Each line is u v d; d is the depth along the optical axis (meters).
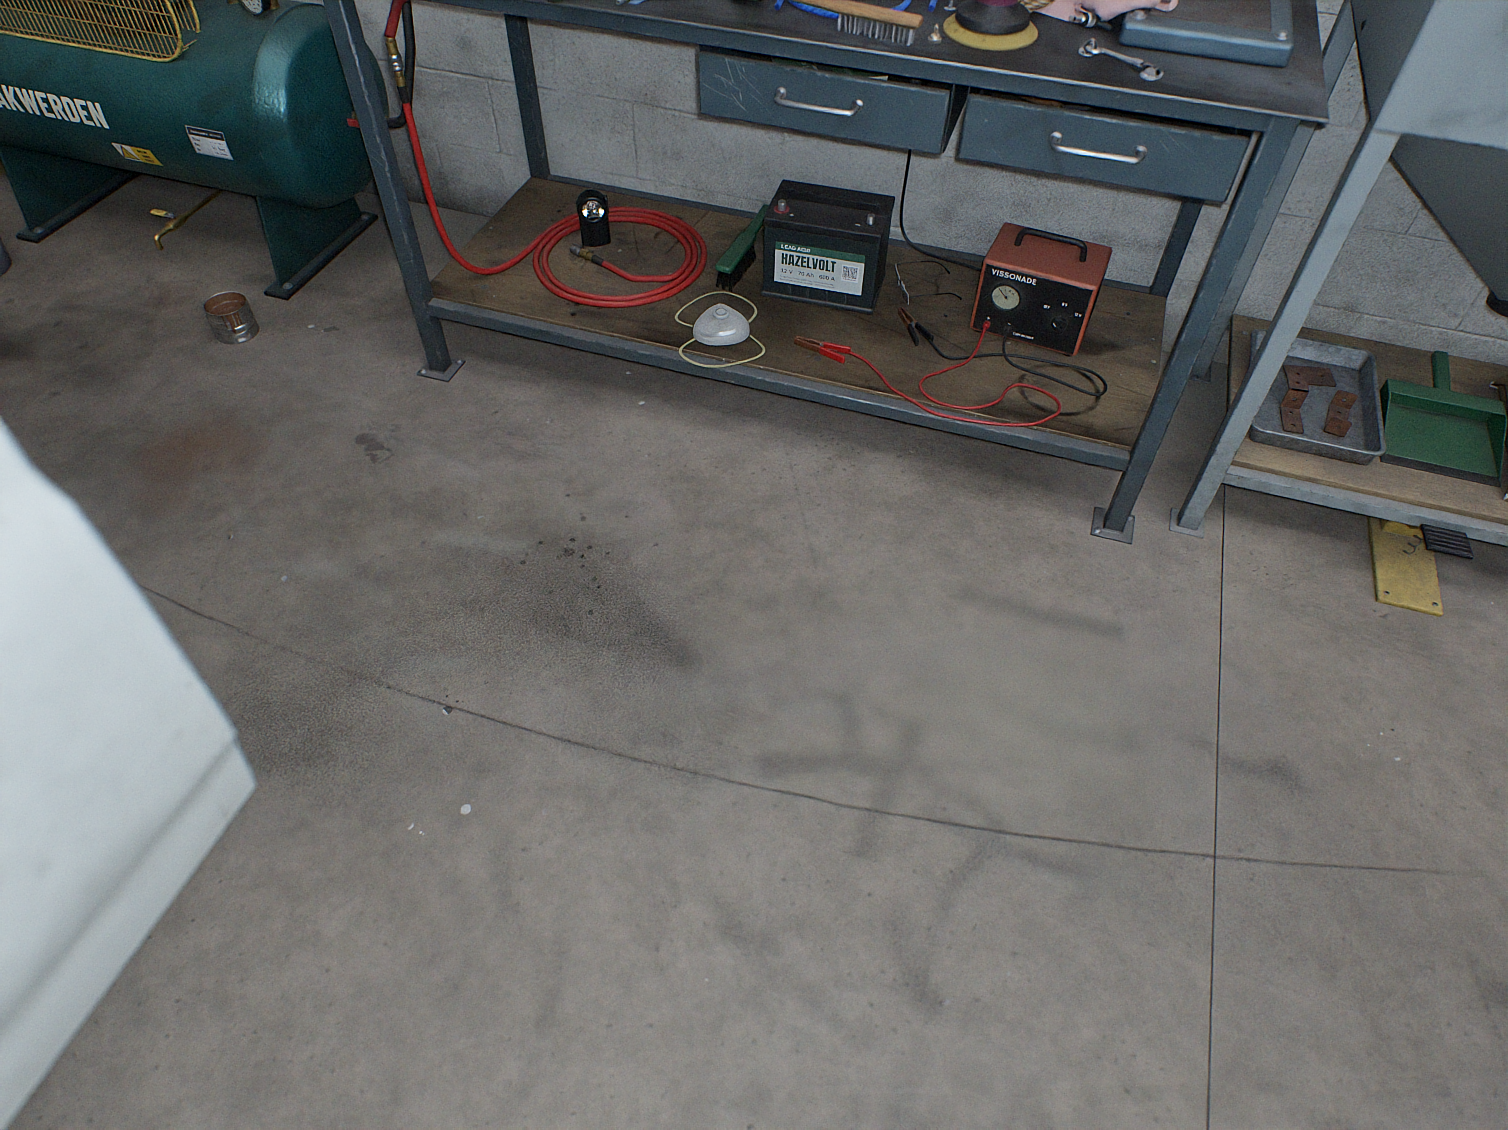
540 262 2.365
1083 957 1.514
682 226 2.467
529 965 1.491
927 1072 1.405
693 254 2.374
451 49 2.524
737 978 1.484
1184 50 1.515
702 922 1.539
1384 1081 1.408
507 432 2.266
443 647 1.871
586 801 1.669
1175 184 1.549
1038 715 1.796
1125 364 2.149
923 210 2.439
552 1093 1.379
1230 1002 1.475
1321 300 2.292
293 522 2.072
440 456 2.210
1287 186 2.061
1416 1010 1.472
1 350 2.427
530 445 2.239
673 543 2.053
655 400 2.349
